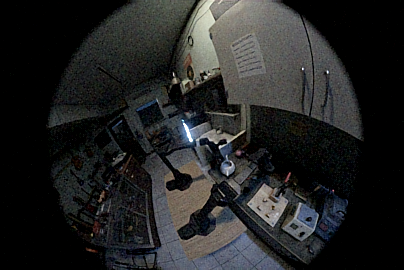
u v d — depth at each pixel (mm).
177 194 617
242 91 334
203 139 494
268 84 203
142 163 2480
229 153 775
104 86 594
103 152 1580
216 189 261
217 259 279
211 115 1179
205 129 1382
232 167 552
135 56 569
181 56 939
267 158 342
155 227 688
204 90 1022
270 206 270
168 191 657
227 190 272
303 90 85
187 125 1348
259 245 289
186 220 406
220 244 225
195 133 1308
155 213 938
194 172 807
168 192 647
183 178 674
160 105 2495
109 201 321
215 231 310
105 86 623
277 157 536
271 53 105
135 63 752
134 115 2078
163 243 476
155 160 2442
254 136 732
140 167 1427
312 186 173
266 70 171
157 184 1547
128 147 2298
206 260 280
